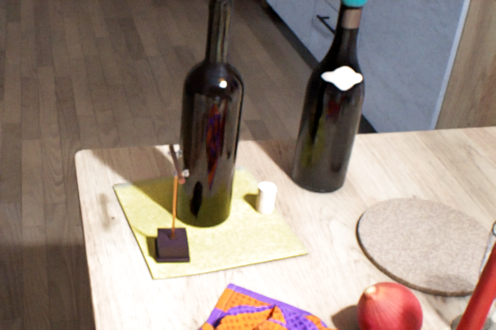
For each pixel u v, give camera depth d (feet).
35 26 11.010
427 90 6.371
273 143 3.568
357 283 2.675
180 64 9.826
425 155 3.467
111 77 9.471
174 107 8.756
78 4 11.844
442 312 2.527
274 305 2.461
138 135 8.177
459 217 2.973
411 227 2.919
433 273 2.668
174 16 11.385
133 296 2.628
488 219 3.008
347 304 2.578
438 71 6.164
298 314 2.424
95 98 8.956
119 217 3.045
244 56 10.067
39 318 5.690
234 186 3.234
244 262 2.769
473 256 2.749
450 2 5.897
